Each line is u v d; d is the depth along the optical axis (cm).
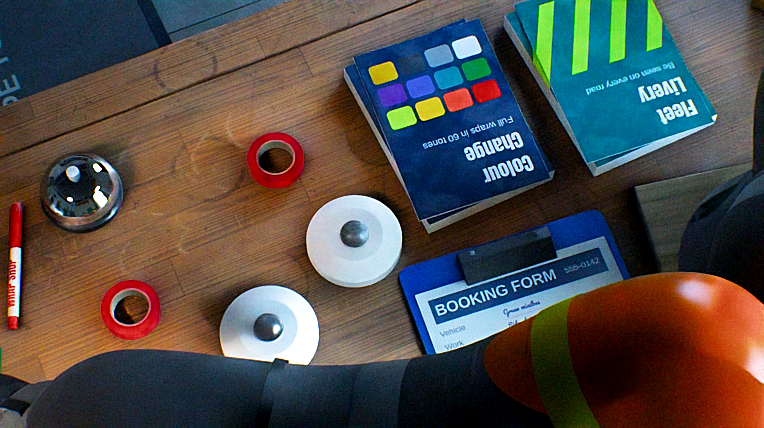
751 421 90.5
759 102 129.3
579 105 165.8
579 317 94.5
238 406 100.3
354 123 167.8
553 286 159.0
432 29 172.9
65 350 156.7
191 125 167.8
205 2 283.1
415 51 168.9
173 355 104.7
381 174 165.1
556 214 162.9
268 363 104.3
